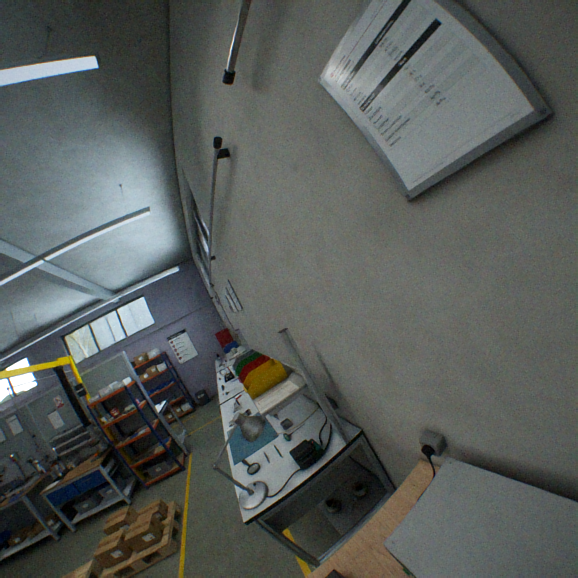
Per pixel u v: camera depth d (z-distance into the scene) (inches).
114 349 164.42
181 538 39.67
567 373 6.37
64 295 113.70
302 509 28.77
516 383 9.49
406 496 17.72
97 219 81.83
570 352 6.15
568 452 6.17
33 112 24.10
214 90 25.33
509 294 8.87
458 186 9.18
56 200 53.27
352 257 19.30
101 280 137.99
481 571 4.80
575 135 3.53
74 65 16.62
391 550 9.02
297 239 25.77
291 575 24.93
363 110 10.81
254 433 29.05
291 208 23.82
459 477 12.30
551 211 5.60
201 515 50.29
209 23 16.94
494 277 9.41
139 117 50.84
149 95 45.31
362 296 20.46
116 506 57.13
